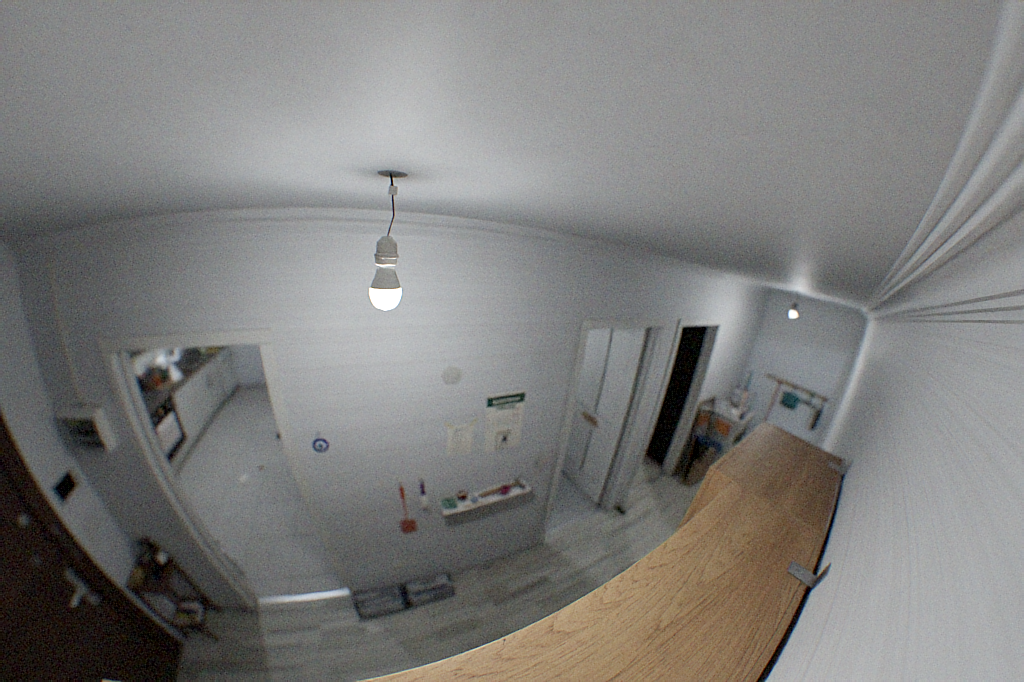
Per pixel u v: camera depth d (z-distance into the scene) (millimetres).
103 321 463
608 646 253
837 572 225
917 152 71
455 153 333
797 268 774
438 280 1233
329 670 909
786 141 149
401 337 1223
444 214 1016
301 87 141
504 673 216
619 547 2282
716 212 424
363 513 1358
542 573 1997
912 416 235
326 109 185
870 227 217
